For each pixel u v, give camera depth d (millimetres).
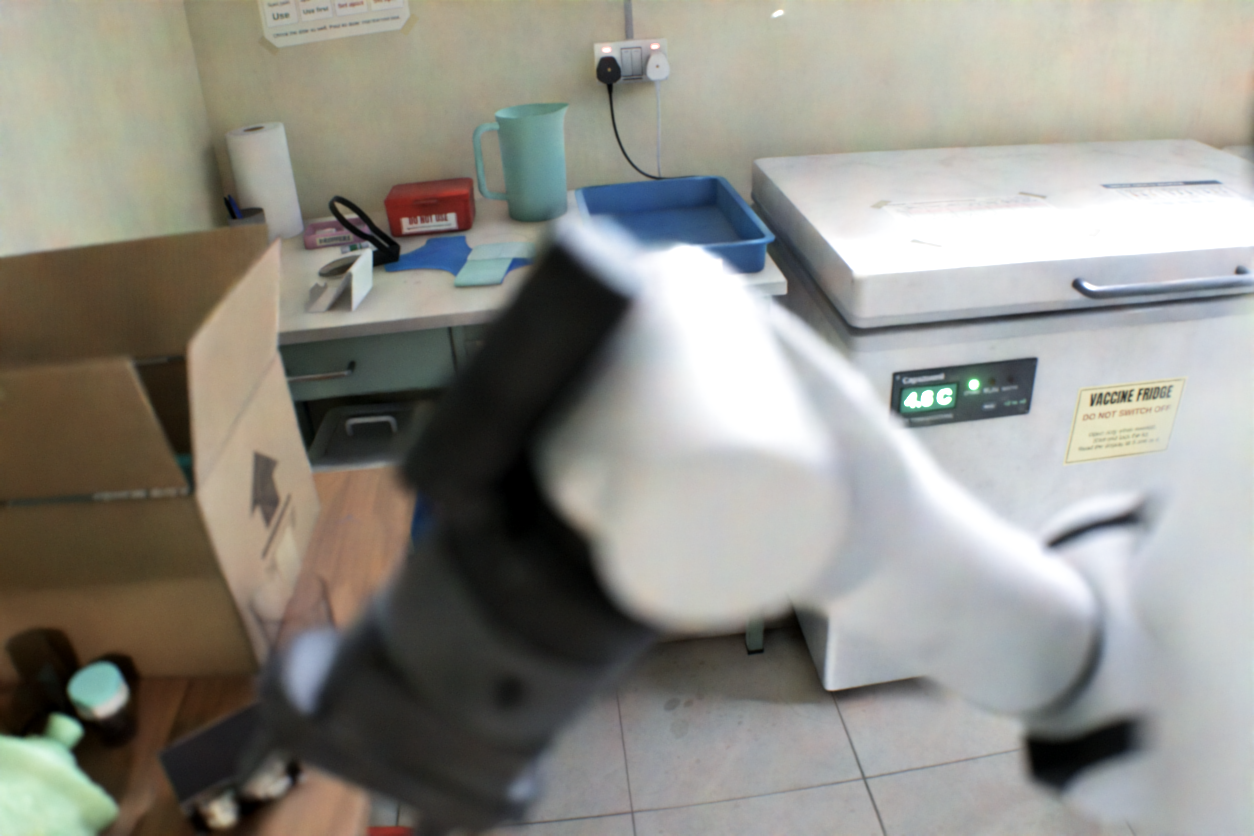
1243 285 1248
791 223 1553
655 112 1857
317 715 322
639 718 1649
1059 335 1316
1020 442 1401
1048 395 1365
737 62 1822
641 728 1627
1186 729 82
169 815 610
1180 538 95
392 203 1659
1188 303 1315
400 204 1661
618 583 239
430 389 2104
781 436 224
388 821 1464
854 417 325
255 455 780
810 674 1715
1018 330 1302
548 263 245
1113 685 341
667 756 1565
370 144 1828
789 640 1803
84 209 1239
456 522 277
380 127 1814
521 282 253
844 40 1818
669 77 1825
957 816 1396
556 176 1689
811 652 1704
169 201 1552
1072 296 1286
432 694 291
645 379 251
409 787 333
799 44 1815
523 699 282
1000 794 1423
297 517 874
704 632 1843
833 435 329
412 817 1470
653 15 1763
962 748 1518
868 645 1577
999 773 1461
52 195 1151
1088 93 1912
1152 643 138
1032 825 1362
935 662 331
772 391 245
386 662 314
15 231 1056
